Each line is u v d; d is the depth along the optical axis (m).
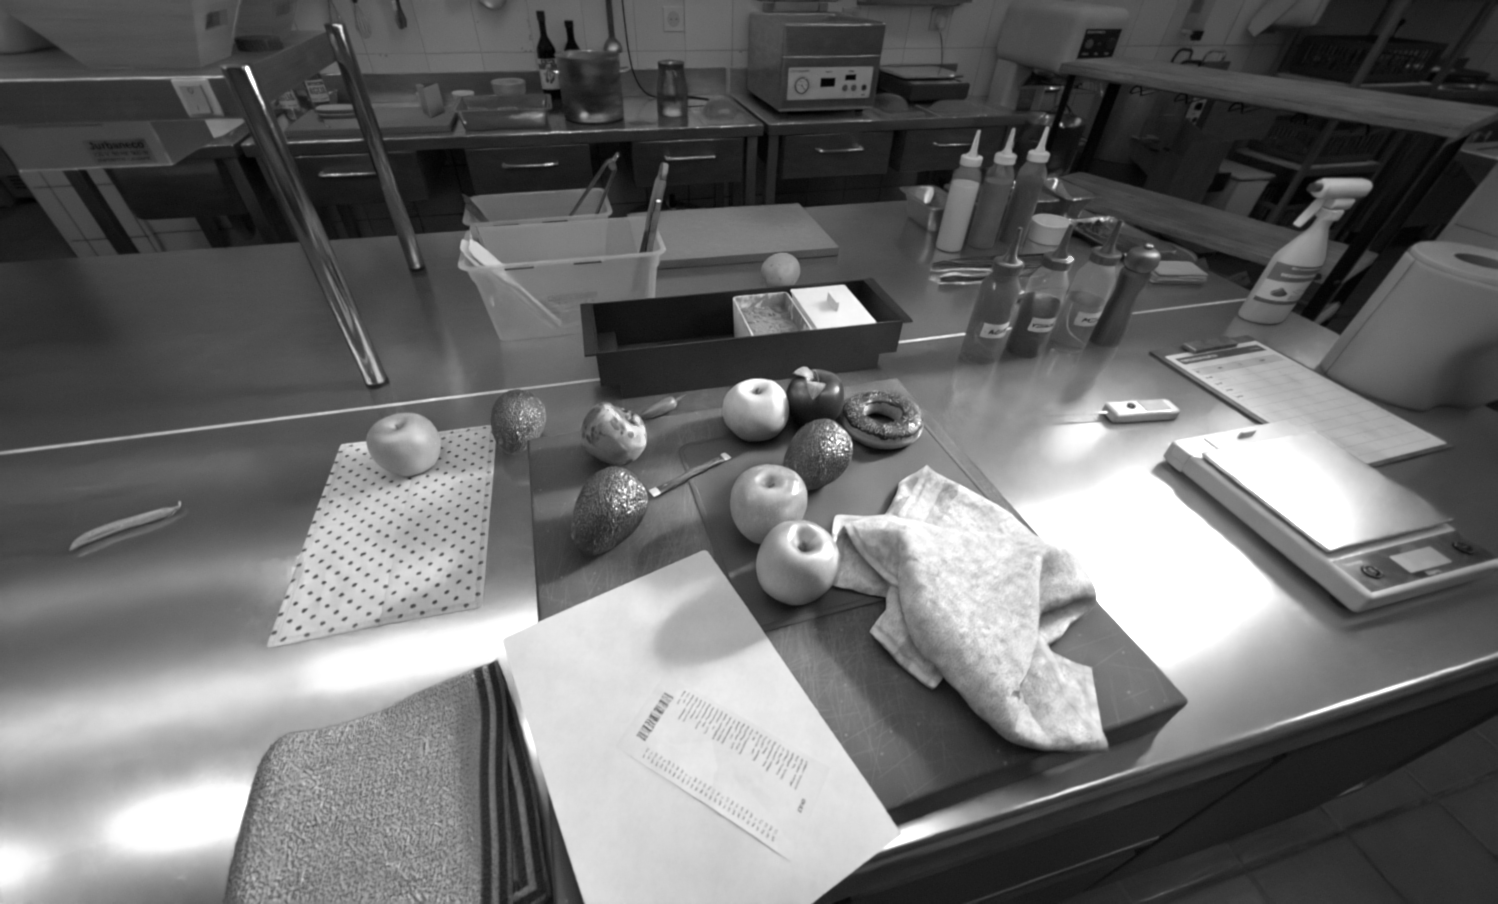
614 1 2.323
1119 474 0.795
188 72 0.660
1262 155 3.321
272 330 1.035
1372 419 0.895
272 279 1.187
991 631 0.500
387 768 0.477
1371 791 1.266
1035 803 0.486
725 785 0.444
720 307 1.014
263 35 0.805
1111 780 0.501
